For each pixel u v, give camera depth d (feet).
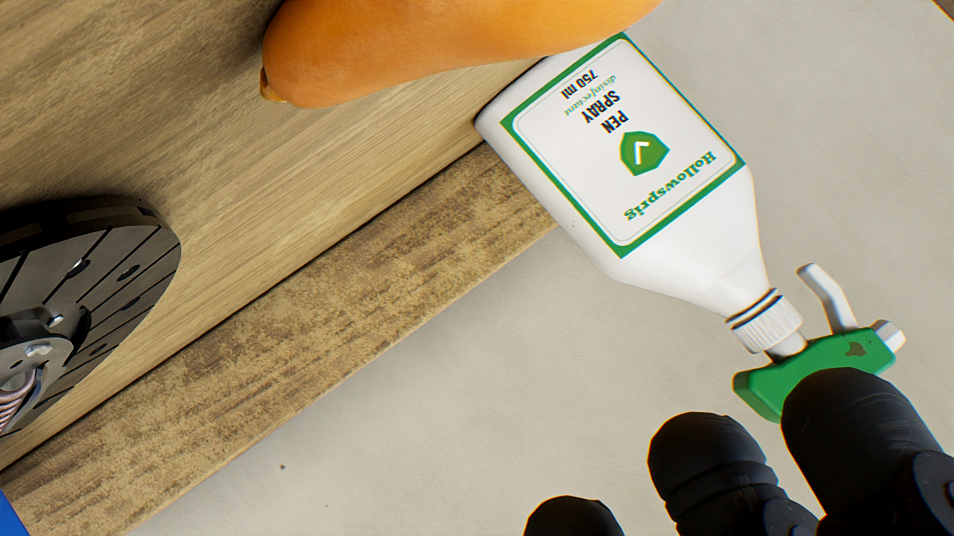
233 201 1.417
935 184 2.443
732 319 1.848
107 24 0.736
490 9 0.655
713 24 2.627
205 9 0.816
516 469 2.281
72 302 1.123
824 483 0.462
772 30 2.612
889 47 2.577
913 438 0.443
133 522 2.168
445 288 2.299
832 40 2.593
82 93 0.812
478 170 2.389
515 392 2.339
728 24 2.625
